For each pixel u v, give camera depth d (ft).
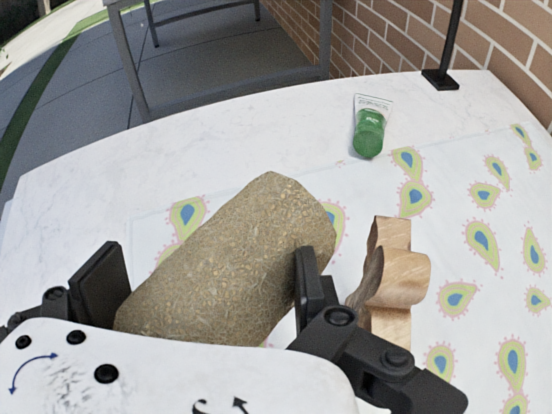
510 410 0.673
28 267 1.039
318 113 1.509
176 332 0.370
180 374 0.184
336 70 5.107
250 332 0.418
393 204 1.183
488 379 0.761
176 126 1.498
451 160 1.317
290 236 0.445
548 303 0.874
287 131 1.436
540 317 0.850
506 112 1.577
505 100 1.660
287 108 1.538
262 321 0.427
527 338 0.815
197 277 0.400
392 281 0.492
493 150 1.363
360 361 0.261
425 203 1.181
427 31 2.569
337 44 4.722
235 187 1.251
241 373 0.194
